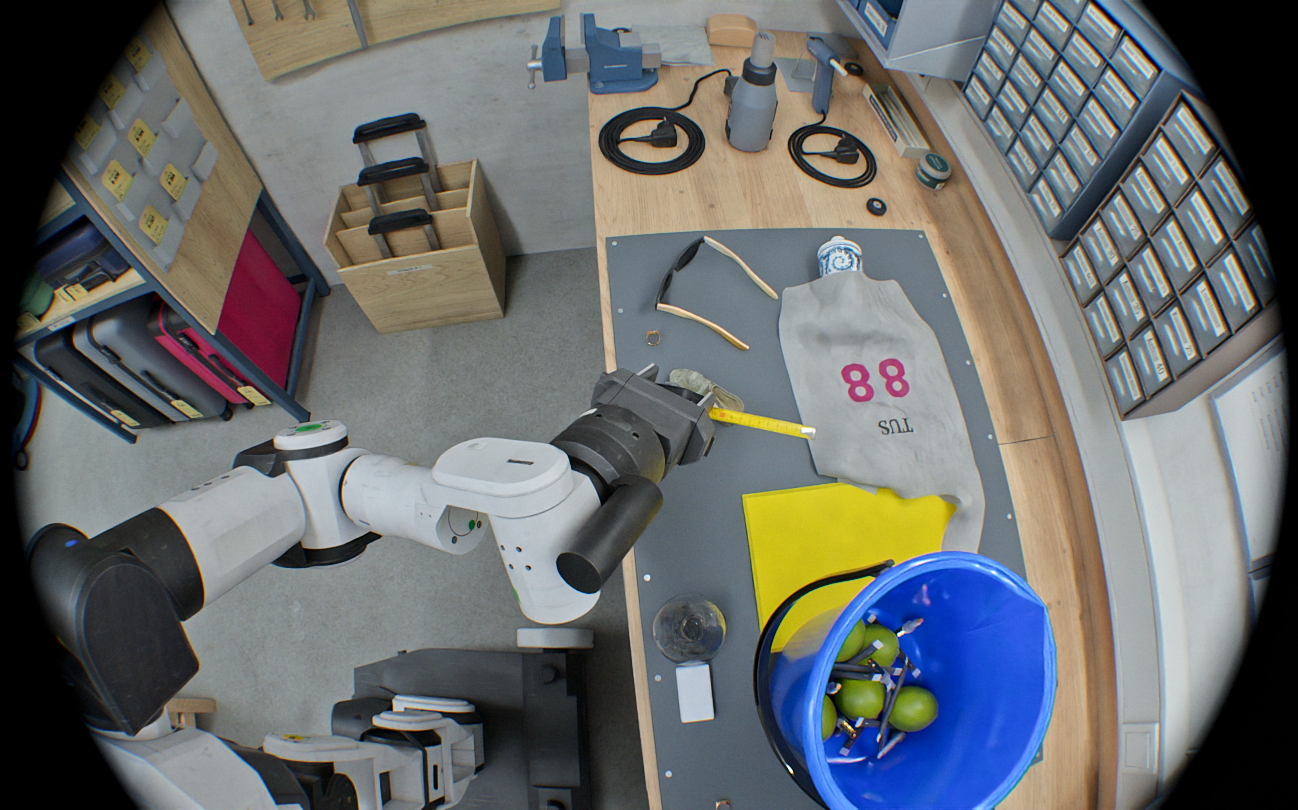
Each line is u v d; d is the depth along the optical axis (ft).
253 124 3.894
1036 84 1.782
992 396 2.694
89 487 5.251
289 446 1.469
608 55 3.265
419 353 6.049
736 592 2.322
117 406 4.634
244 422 5.704
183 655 0.894
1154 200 1.309
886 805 1.445
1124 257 1.547
